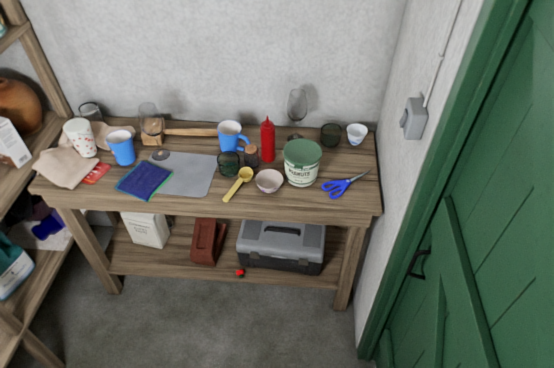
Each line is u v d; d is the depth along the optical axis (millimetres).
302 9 1389
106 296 2114
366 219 1476
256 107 1699
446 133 914
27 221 1913
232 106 1705
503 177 781
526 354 677
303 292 2124
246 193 1482
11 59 1637
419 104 1030
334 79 1572
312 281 1921
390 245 1326
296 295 2112
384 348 1587
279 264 1912
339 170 1563
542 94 638
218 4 1402
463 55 826
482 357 778
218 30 1469
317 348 1931
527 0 688
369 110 1663
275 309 2061
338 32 1436
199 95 1679
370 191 1489
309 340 1956
